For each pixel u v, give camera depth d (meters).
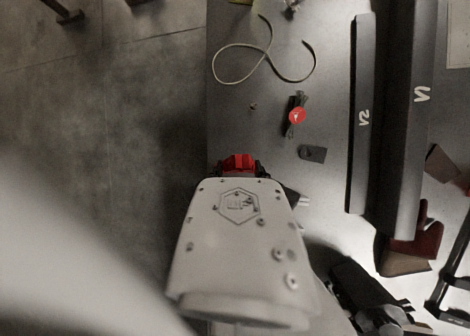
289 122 0.359
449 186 0.325
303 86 0.373
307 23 0.357
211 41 0.410
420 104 0.278
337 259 0.393
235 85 0.408
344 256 0.388
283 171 0.403
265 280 0.054
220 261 0.061
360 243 0.377
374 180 0.358
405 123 0.290
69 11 1.471
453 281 0.323
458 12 0.292
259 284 0.053
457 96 0.307
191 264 0.062
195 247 0.069
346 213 0.378
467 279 0.323
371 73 0.331
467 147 0.311
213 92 0.422
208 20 0.406
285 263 0.060
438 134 0.321
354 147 0.353
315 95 0.369
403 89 0.293
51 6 1.346
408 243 0.330
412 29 0.272
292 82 0.377
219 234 0.074
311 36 0.358
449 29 0.298
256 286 0.052
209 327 0.148
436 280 0.346
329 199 0.384
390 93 0.322
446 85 0.309
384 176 0.337
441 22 0.300
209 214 0.089
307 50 0.363
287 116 0.388
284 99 0.385
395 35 0.305
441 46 0.305
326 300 0.115
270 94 0.391
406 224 0.301
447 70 0.306
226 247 0.067
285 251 0.065
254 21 0.382
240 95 0.408
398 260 0.335
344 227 0.382
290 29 0.366
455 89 0.307
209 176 0.159
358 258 0.381
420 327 0.327
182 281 0.056
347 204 0.374
